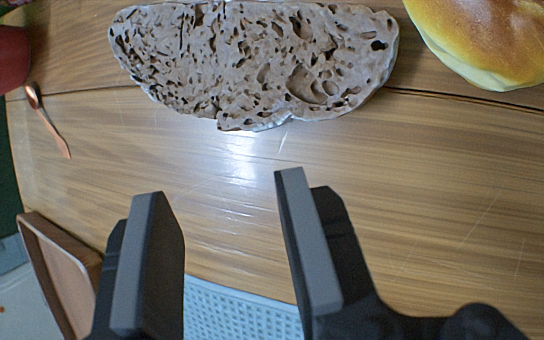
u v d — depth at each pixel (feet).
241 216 0.657
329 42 0.435
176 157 0.691
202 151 0.653
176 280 0.243
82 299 1.181
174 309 0.221
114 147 0.785
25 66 0.915
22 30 0.877
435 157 0.457
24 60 0.897
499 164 0.410
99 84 0.752
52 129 0.915
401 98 0.456
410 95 0.448
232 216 0.667
